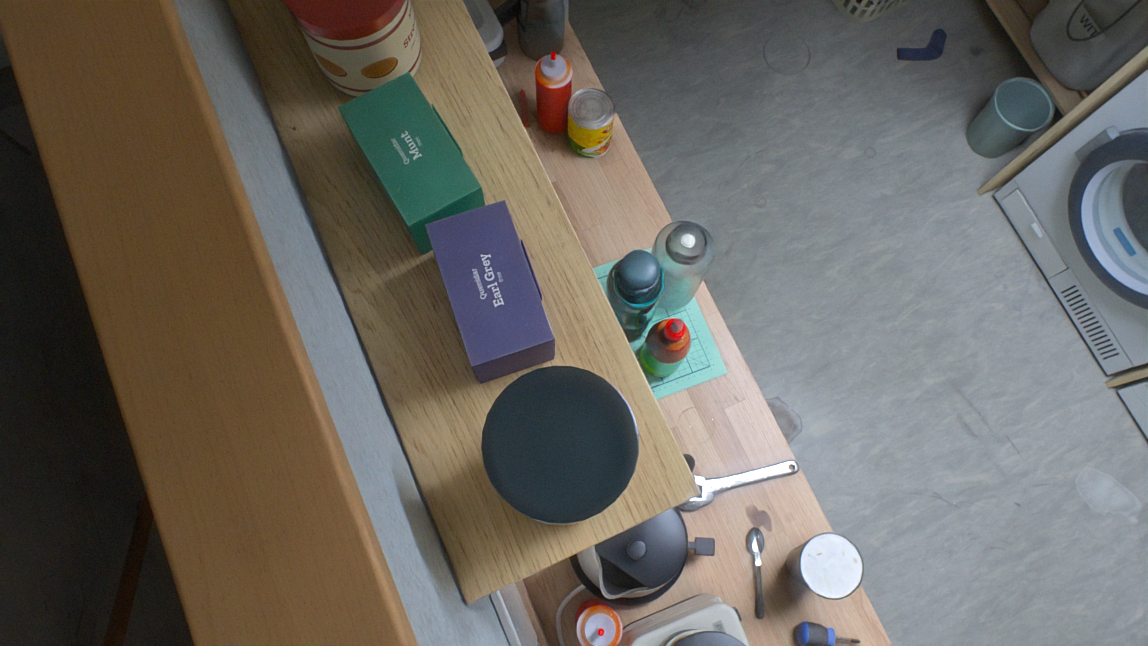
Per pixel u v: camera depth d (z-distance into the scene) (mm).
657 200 1347
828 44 2483
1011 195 2273
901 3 2480
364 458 487
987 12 2531
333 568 347
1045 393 2210
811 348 2224
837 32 2495
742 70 2449
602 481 510
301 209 687
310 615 342
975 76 2469
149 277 379
